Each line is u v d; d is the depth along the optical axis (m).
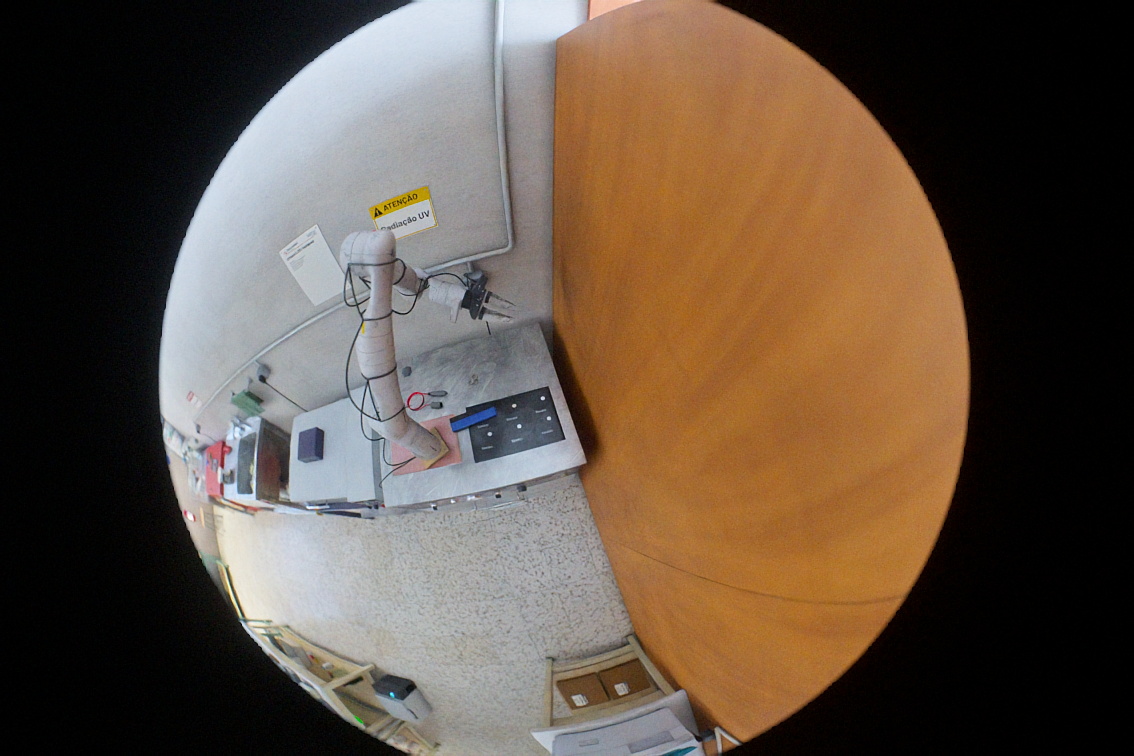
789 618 0.120
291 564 0.916
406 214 0.559
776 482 0.196
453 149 0.449
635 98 0.190
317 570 1.018
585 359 0.843
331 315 0.706
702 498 0.347
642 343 0.446
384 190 0.460
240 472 0.619
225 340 0.357
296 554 1.010
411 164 0.434
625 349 0.524
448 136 0.408
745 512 0.247
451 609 1.158
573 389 1.163
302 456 0.747
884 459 0.067
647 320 0.407
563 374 1.317
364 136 0.282
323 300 0.632
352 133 0.250
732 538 0.272
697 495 0.361
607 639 1.097
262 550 0.789
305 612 0.648
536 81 0.325
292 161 0.177
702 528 0.352
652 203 0.286
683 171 0.206
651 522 0.583
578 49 0.184
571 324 0.902
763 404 0.210
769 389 0.199
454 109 0.340
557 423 0.898
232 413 0.625
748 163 0.126
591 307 0.655
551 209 0.729
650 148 0.231
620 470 0.758
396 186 0.469
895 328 0.055
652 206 0.288
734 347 0.237
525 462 0.824
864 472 0.087
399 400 0.531
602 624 1.169
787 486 0.180
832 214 0.078
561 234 0.720
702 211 0.211
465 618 1.134
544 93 0.366
